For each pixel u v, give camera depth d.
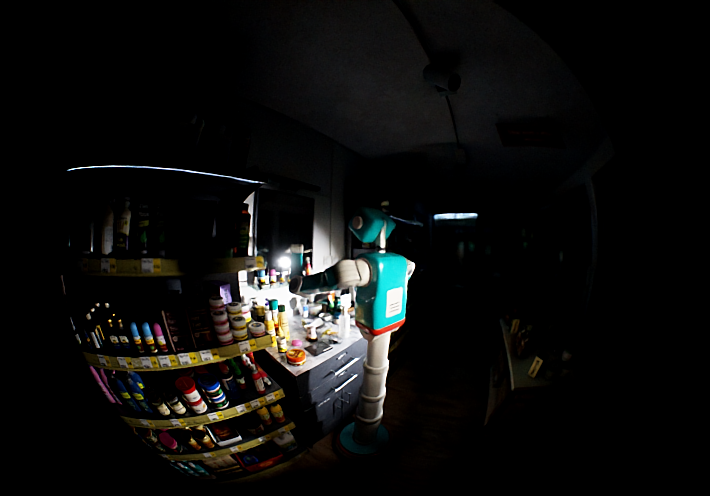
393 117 1.130
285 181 1.033
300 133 1.236
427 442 0.551
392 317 0.596
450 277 3.532
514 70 0.281
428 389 1.181
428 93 0.793
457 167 1.434
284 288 1.169
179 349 0.309
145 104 0.278
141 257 0.263
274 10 0.194
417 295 2.010
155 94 0.303
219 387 0.376
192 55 0.259
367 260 0.609
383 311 0.570
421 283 2.224
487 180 2.066
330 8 0.237
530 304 2.384
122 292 0.300
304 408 0.589
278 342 0.715
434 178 2.374
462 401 0.878
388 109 1.038
